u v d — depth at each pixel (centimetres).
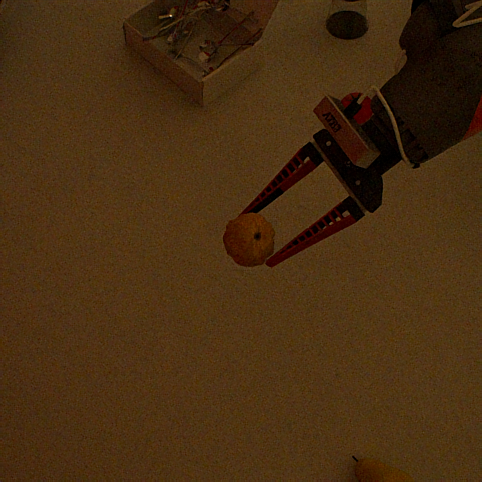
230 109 170.1
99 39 180.7
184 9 170.9
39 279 151.4
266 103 170.7
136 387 140.6
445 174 160.8
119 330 145.9
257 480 132.3
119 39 180.5
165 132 167.5
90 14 184.5
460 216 156.0
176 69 169.7
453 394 138.6
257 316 146.7
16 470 134.0
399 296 147.9
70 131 168.3
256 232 109.8
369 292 148.5
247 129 167.4
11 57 178.7
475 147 163.8
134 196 160.0
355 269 150.9
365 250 152.8
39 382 141.4
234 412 138.0
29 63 177.7
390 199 158.2
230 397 139.3
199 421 137.4
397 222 155.6
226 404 138.7
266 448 134.8
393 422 136.5
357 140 102.8
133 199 159.6
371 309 146.8
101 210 158.6
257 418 137.4
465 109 104.3
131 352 143.8
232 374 141.3
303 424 136.7
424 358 142.0
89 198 160.0
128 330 145.9
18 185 161.9
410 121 105.3
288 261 152.0
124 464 134.1
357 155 102.6
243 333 145.1
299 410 137.9
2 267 152.8
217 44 174.4
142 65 176.6
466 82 102.9
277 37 179.7
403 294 148.1
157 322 146.5
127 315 147.4
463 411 137.1
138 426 137.2
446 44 103.0
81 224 157.1
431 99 104.5
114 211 158.4
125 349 144.1
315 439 135.4
